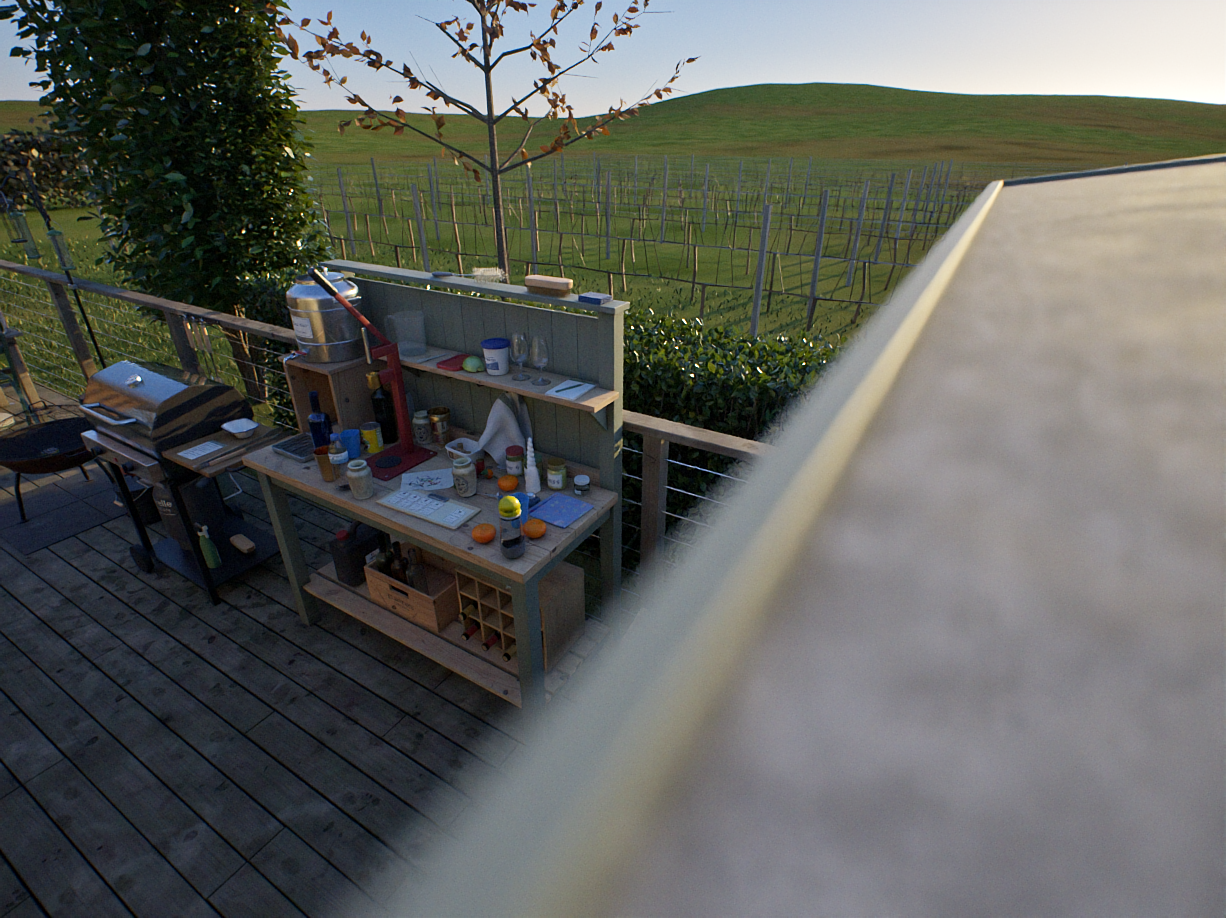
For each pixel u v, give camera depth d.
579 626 2.384
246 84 4.124
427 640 2.405
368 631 2.754
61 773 2.135
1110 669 0.078
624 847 0.063
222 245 4.259
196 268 4.368
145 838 1.957
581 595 2.335
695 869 0.062
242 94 4.021
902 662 0.083
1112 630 0.084
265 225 4.414
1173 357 0.177
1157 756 0.066
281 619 2.820
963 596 0.094
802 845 0.062
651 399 2.791
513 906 0.053
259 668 2.560
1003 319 0.239
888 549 0.108
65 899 1.784
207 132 3.991
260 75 4.098
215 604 2.893
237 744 2.240
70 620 2.807
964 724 0.073
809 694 0.080
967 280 0.319
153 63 3.751
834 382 0.171
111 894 1.796
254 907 1.767
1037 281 0.295
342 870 1.858
